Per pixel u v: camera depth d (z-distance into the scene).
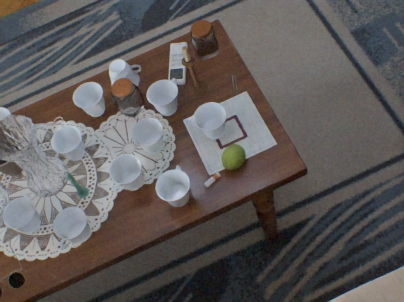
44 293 1.566
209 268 2.004
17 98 2.522
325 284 1.906
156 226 1.586
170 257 2.049
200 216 1.576
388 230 1.952
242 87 1.751
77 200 1.670
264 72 2.349
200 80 1.792
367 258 1.921
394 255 1.909
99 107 1.719
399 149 2.084
